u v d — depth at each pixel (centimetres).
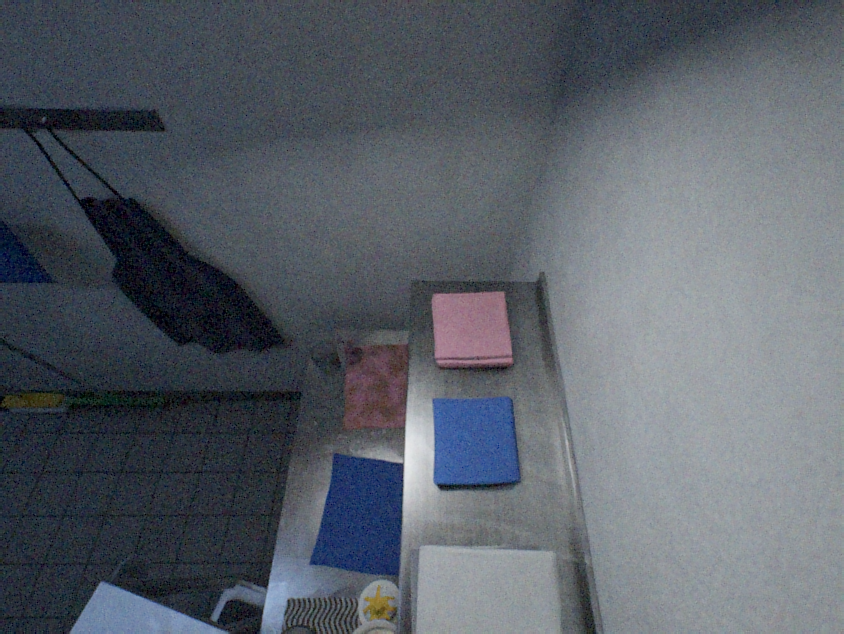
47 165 95.2
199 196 103.5
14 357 181.9
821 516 26.2
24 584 185.7
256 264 126.9
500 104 83.3
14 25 70.6
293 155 93.3
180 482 208.8
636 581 49.8
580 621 62.5
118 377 201.7
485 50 74.5
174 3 68.0
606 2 59.8
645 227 48.3
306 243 118.8
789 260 28.7
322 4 68.3
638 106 50.2
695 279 39.0
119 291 138.9
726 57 35.1
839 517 25.1
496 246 120.4
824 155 26.2
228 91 80.7
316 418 134.8
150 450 216.3
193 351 177.9
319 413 135.7
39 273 109.0
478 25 71.0
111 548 193.6
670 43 43.5
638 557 49.4
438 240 118.0
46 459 212.7
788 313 28.8
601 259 60.9
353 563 114.3
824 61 26.3
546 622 57.3
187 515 201.3
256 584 177.5
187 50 74.2
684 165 40.9
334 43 73.4
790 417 28.6
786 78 29.1
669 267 43.3
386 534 118.2
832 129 25.7
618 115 55.6
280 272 130.4
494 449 72.6
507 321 83.5
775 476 29.8
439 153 93.1
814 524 26.7
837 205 25.4
